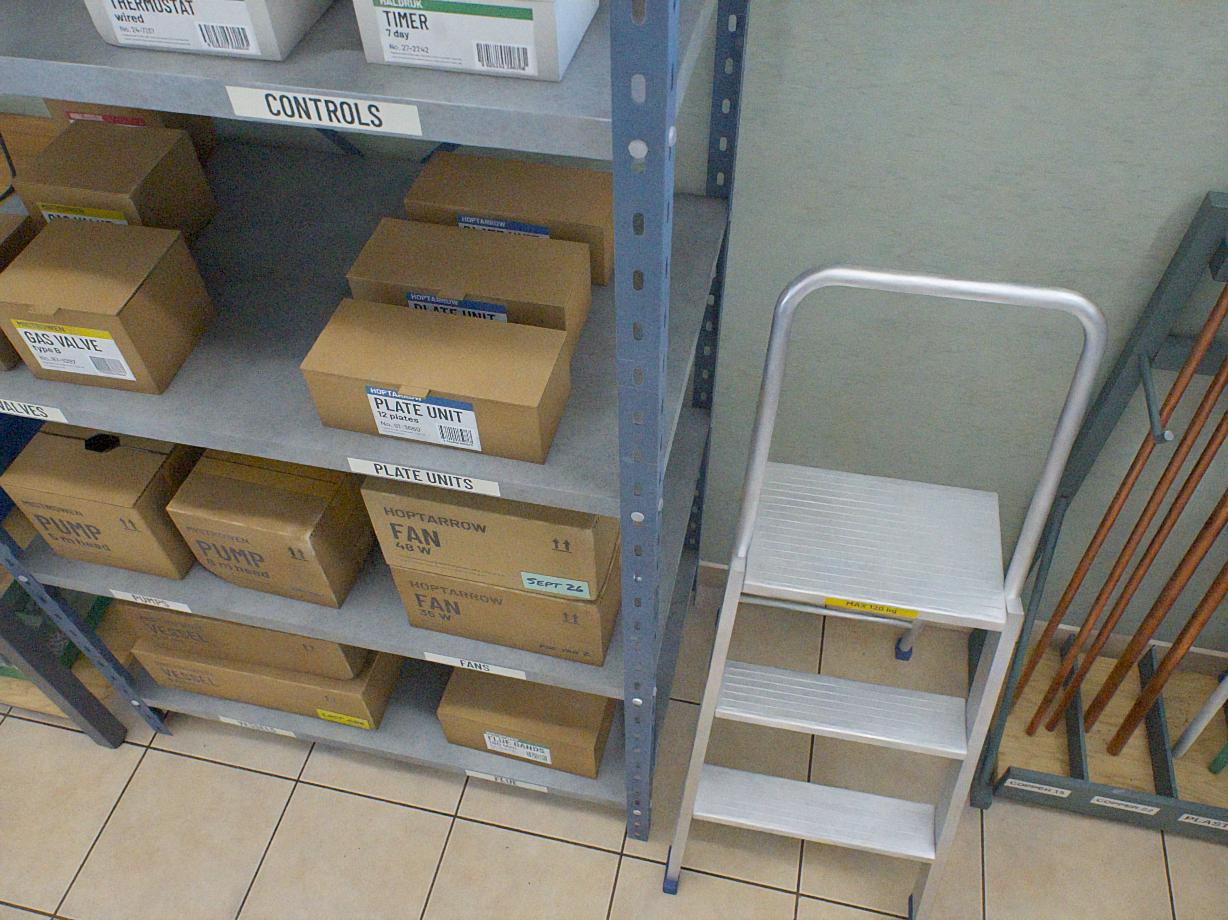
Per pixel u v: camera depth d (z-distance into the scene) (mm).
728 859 1620
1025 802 1673
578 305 1034
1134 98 1051
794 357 1449
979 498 1239
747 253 1323
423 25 633
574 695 1526
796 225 1271
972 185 1172
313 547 1202
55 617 1461
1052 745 1666
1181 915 1551
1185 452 1240
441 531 1089
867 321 1366
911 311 1336
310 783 1719
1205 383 1318
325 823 1671
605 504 930
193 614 1473
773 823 1429
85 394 1024
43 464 1259
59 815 1689
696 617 1923
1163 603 1431
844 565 1175
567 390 993
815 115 1148
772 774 1713
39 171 1095
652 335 742
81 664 1734
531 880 1604
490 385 902
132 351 972
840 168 1194
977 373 1394
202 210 1198
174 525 1304
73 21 714
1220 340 1261
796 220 1265
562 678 1242
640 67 577
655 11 549
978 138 1125
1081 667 1560
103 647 1596
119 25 672
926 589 1152
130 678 1681
